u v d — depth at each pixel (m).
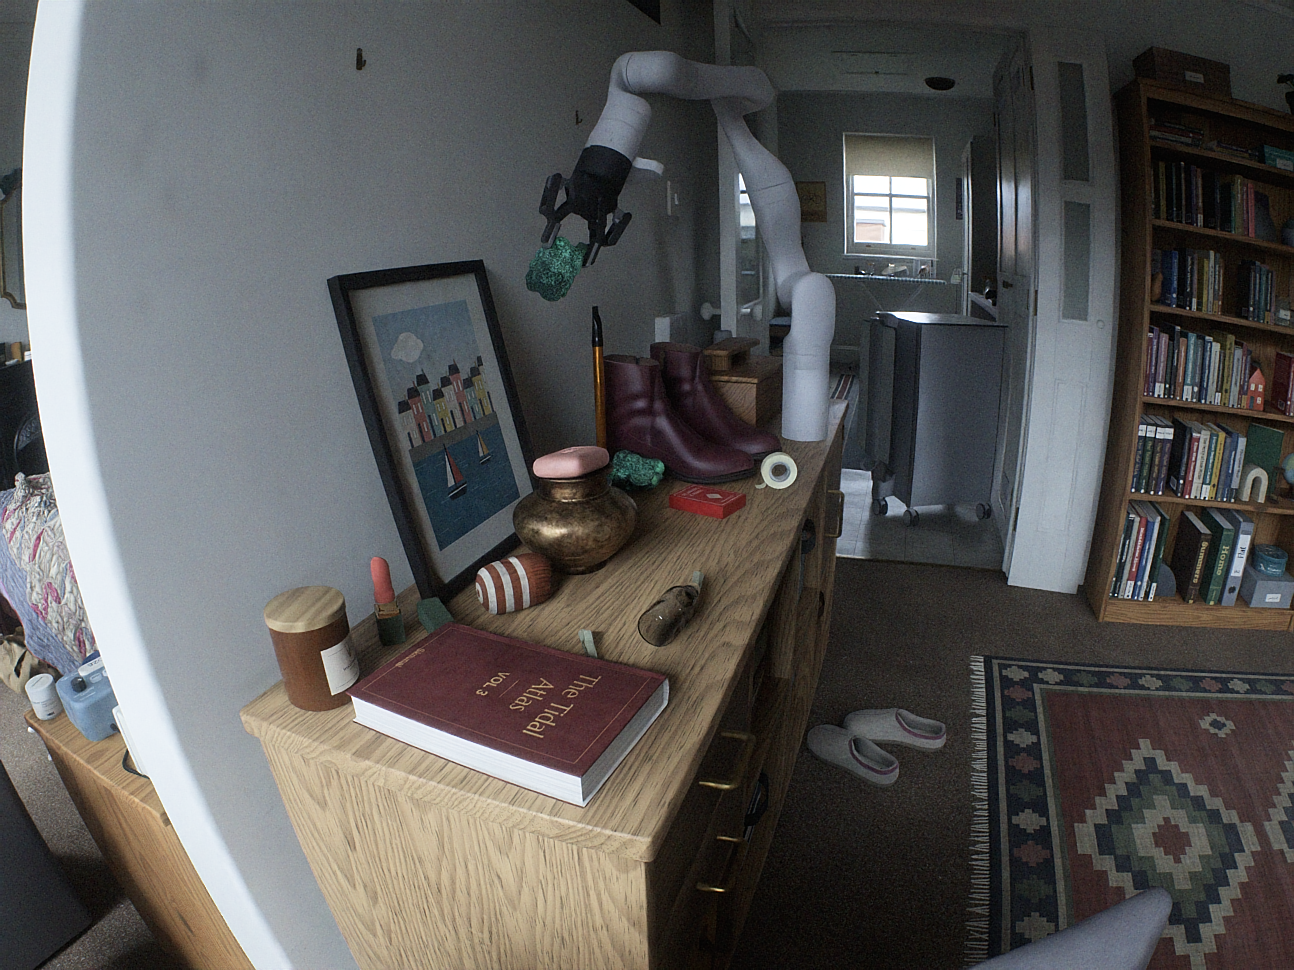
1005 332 3.037
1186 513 2.187
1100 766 1.515
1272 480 1.955
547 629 0.772
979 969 0.390
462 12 0.851
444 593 0.822
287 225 0.650
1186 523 2.155
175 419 0.553
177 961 0.953
